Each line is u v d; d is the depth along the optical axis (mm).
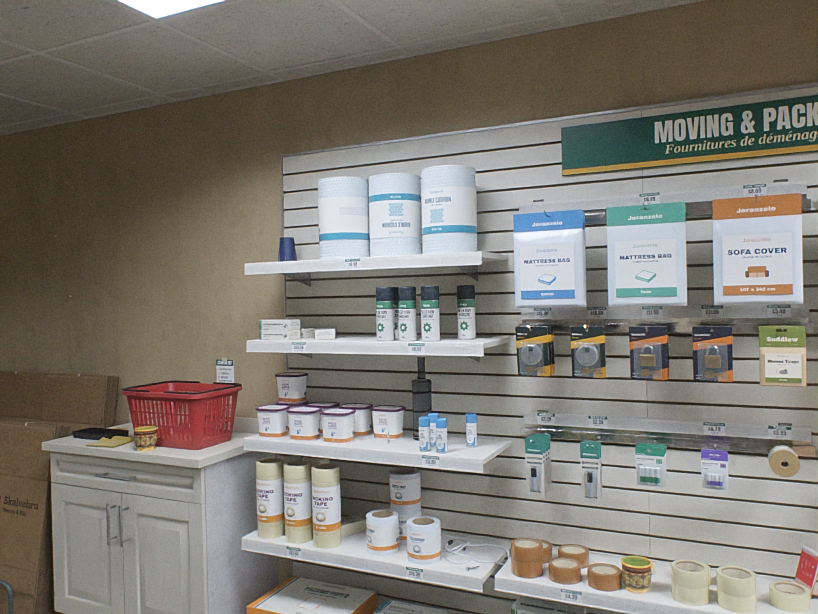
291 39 2487
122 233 3389
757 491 2167
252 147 3031
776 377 1968
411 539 2347
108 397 3352
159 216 3280
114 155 3404
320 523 2500
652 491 2317
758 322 2153
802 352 1946
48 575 3041
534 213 2282
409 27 2400
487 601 2569
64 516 2935
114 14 2238
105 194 3436
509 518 2539
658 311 2278
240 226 3068
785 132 2104
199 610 2607
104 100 3184
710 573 2128
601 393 2372
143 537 2731
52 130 3599
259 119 3012
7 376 3664
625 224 2155
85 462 2867
